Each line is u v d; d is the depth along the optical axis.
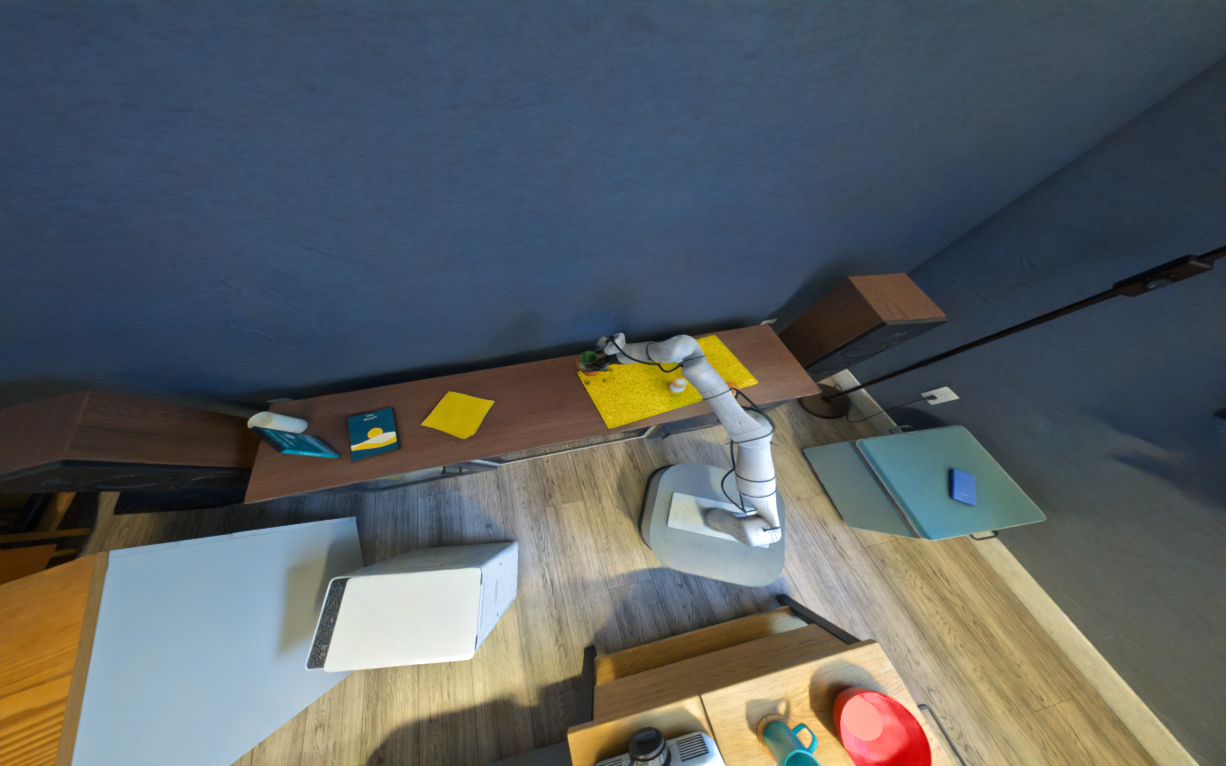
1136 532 0.913
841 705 0.724
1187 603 0.865
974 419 1.207
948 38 0.500
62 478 0.690
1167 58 0.608
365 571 0.960
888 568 1.287
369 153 0.491
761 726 0.743
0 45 0.329
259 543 0.971
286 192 0.520
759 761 0.717
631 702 0.824
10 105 0.370
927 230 1.008
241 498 1.320
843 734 0.728
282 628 0.902
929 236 1.044
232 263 0.624
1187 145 0.687
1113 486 0.929
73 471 0.679
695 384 0.732
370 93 0.424
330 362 1.044
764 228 0.842
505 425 0.997
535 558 1.300
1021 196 0.932
